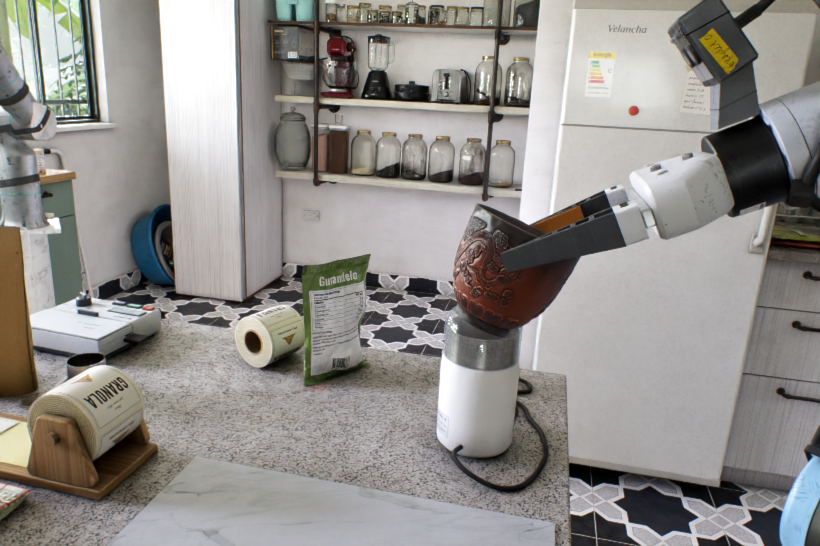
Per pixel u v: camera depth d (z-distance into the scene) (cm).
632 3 182.2
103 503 65.9
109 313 106.3
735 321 198.8
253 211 393.9
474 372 73.3
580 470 233.7
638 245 199.5
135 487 68.7
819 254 194.5
